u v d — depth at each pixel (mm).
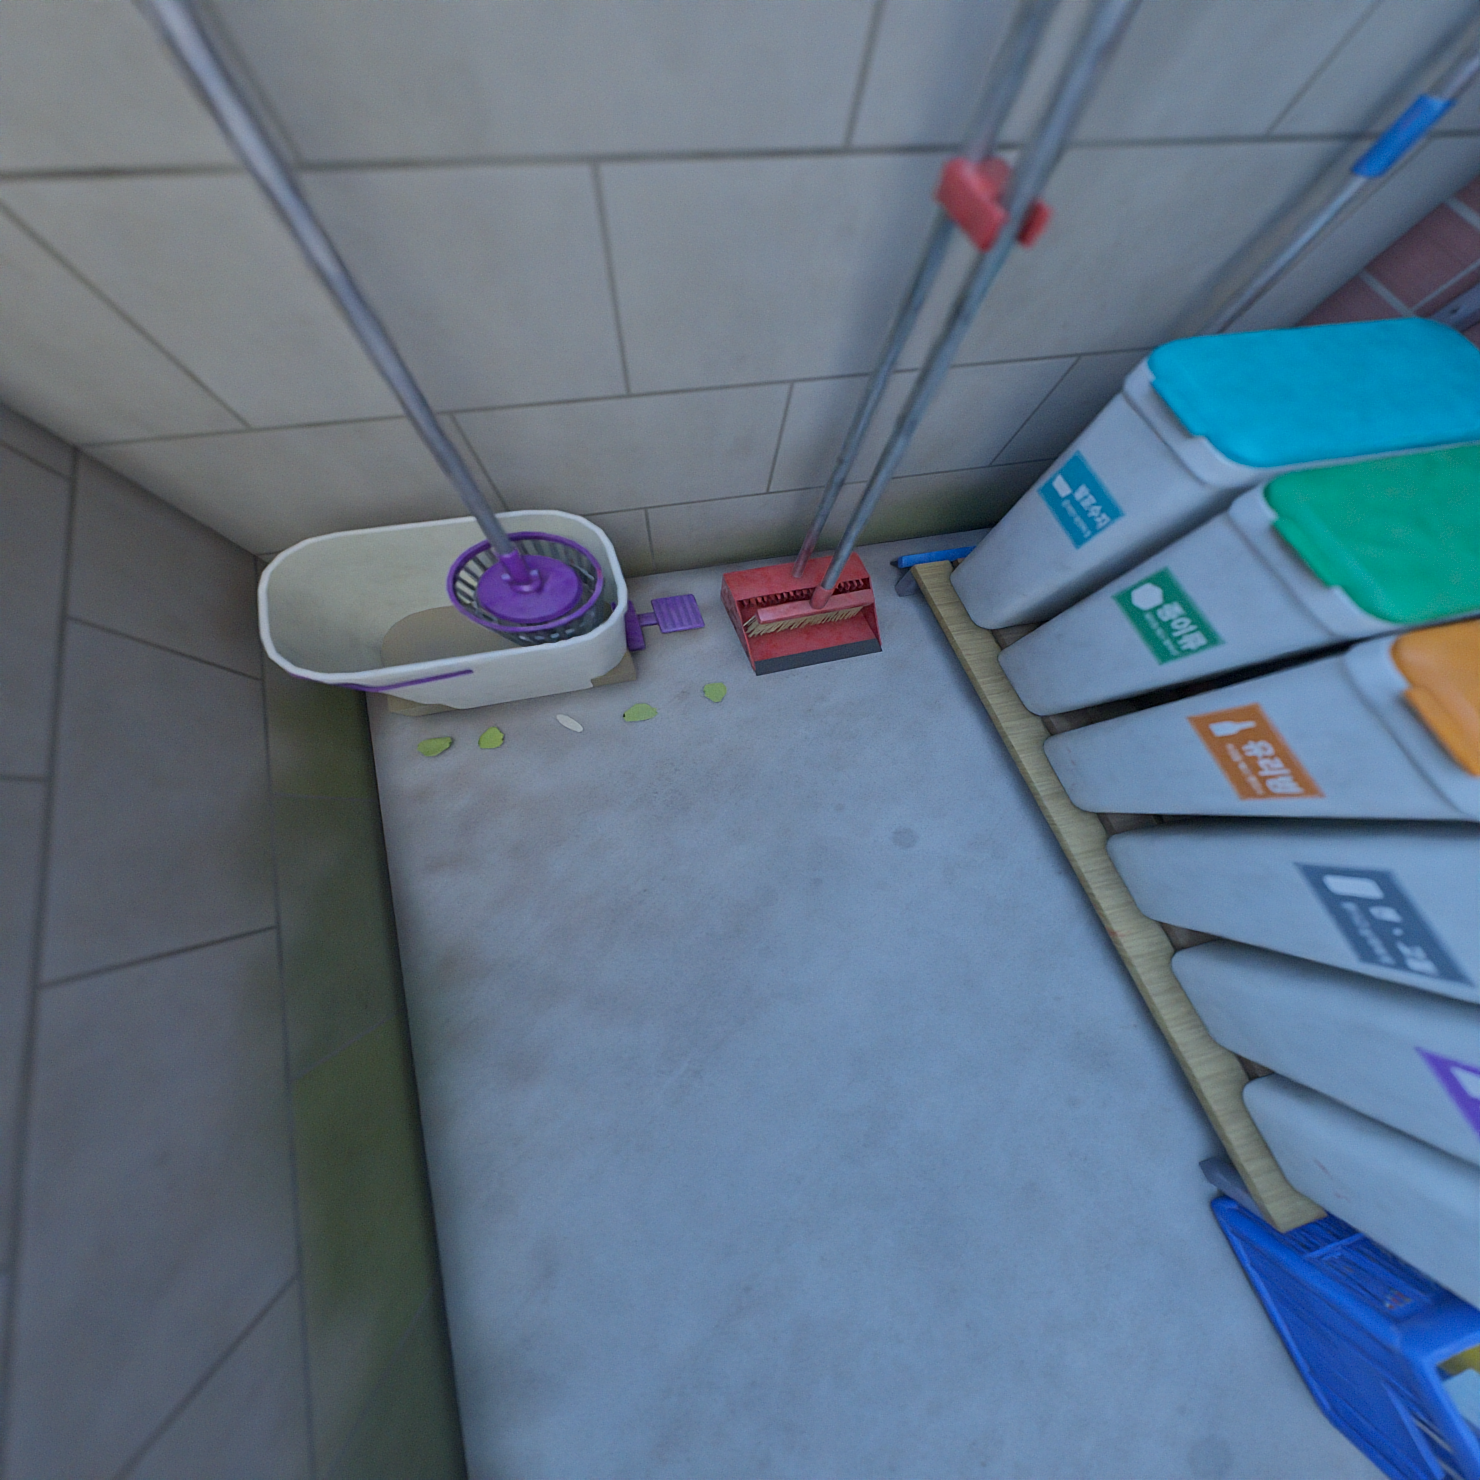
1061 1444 556
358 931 617
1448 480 401
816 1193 617
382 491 587
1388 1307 493
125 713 428
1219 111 384
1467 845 370
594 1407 542
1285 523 389
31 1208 290
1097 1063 685
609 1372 552
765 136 345
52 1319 284
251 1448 354
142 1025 370
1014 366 594
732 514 774
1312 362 440
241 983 453
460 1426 532
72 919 350
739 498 738
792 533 865
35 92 267
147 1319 322
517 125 316
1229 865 535
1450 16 356
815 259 431
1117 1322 595
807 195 384
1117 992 718
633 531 766
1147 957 657
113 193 309
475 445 550
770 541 877
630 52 296
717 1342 566
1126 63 345
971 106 351
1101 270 495
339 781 670
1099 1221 626
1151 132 388
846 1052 670
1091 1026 700
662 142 337
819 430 634
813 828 768
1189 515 494
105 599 442
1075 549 587
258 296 376
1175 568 490
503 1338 556
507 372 475
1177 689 805
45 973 327
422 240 363
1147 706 783
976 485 833
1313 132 411
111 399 427
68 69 262
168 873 421
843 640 878
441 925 690
